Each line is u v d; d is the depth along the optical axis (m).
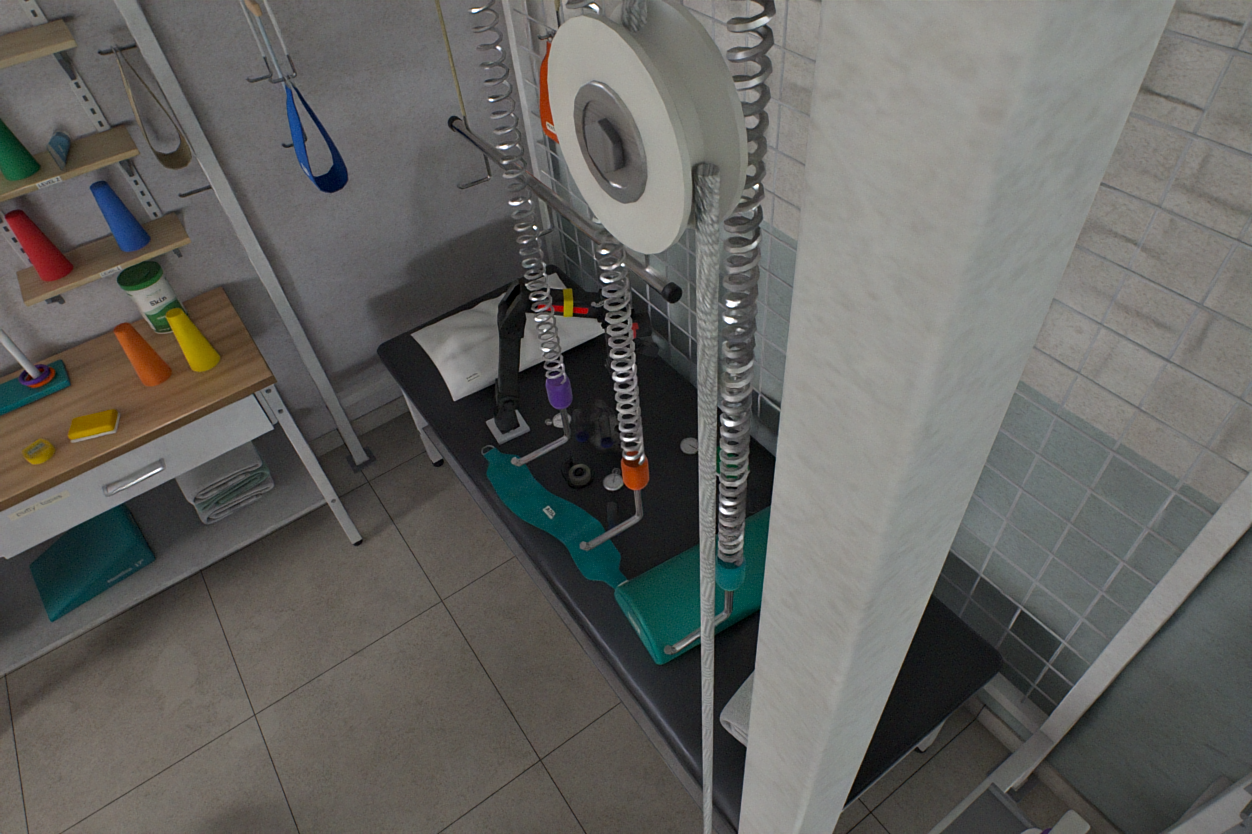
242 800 2.098
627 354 0.637
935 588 1.962
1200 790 1.538
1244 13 0.898
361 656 2.351
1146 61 0.128
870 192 0.143
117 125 1.949
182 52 1.938
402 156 2.424
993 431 0.195
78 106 1.881
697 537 1.873
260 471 2.424
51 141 1.786
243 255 2.320
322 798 2.083
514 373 1.988
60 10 1.760
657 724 1.591
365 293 2.631
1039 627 1.705
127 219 1.966
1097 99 0.126
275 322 2.505
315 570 2.573
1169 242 1.089
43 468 1.876
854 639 0.236
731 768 1.511
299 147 1.728
